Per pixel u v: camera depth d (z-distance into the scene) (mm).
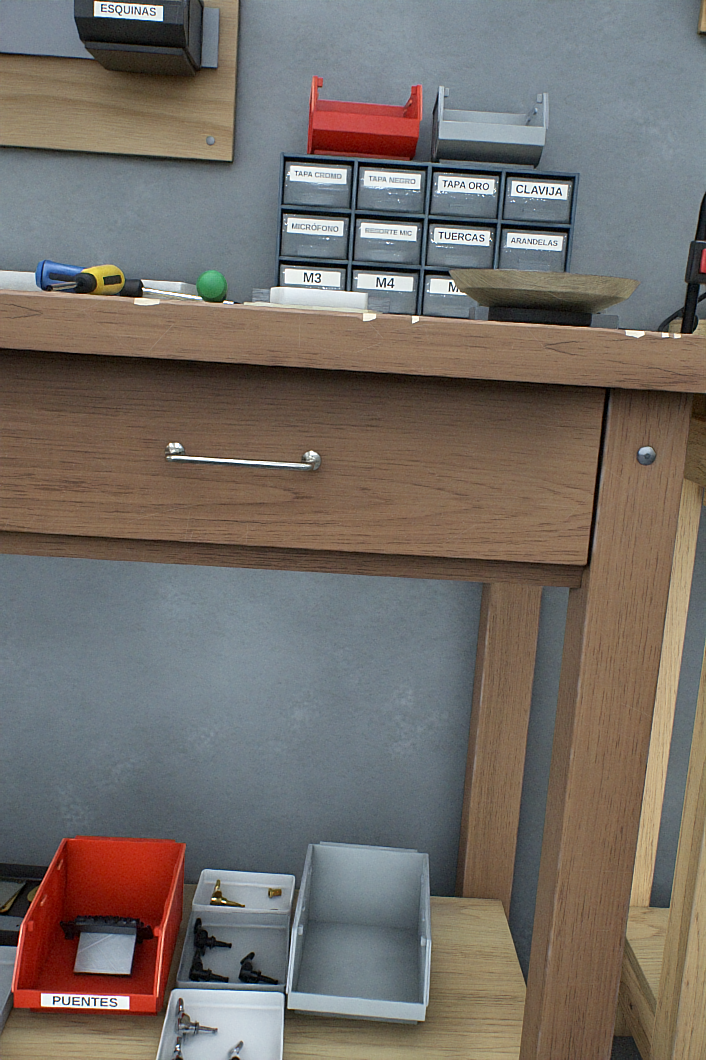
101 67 1150
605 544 762
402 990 1077
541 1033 838
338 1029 1024
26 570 1274
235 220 1199
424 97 1177
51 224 1197
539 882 869
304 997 992
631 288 746
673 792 1344
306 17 1159
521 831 1351
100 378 733
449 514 755
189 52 1059
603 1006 834
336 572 785
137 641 1294
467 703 1317
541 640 1302
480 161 1070
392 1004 989
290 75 1171
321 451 745
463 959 1151
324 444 744
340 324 684
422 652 1303
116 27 1018
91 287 819
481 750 1242
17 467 744
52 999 972
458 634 1299
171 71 1122
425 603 1291
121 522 753
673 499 756
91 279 818
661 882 1369
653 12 1164
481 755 1243
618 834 806
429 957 1001
